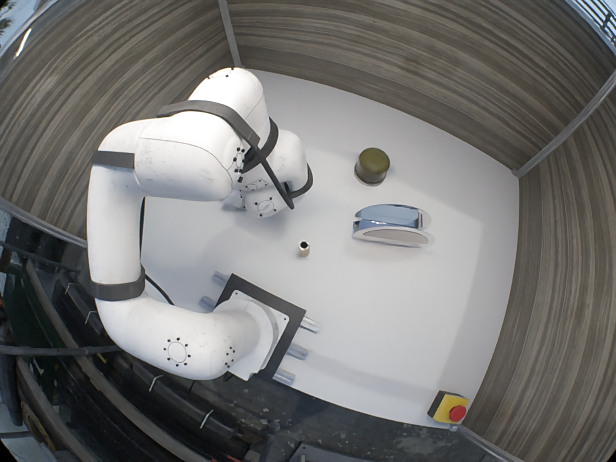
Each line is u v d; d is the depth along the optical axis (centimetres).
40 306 63.2
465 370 42.3
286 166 32.5
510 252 52.1
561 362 20.5
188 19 43.4
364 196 57.4
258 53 67.7
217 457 79.1
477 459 78.6
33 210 26.3
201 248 53.0
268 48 64.4
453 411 32.9
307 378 43.4
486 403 34.1
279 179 34.1
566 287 28.2
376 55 53.3
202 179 16.6
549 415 15.2
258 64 72.9
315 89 70.9
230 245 53.3
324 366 44.3
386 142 63.2
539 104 36.5
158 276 50.4
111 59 31.2
